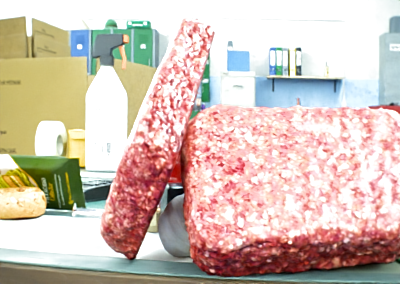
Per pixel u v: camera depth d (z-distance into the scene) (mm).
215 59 9469
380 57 9171
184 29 671
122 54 1518
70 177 881
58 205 896
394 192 548
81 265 584
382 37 9018
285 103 9408
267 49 9407
